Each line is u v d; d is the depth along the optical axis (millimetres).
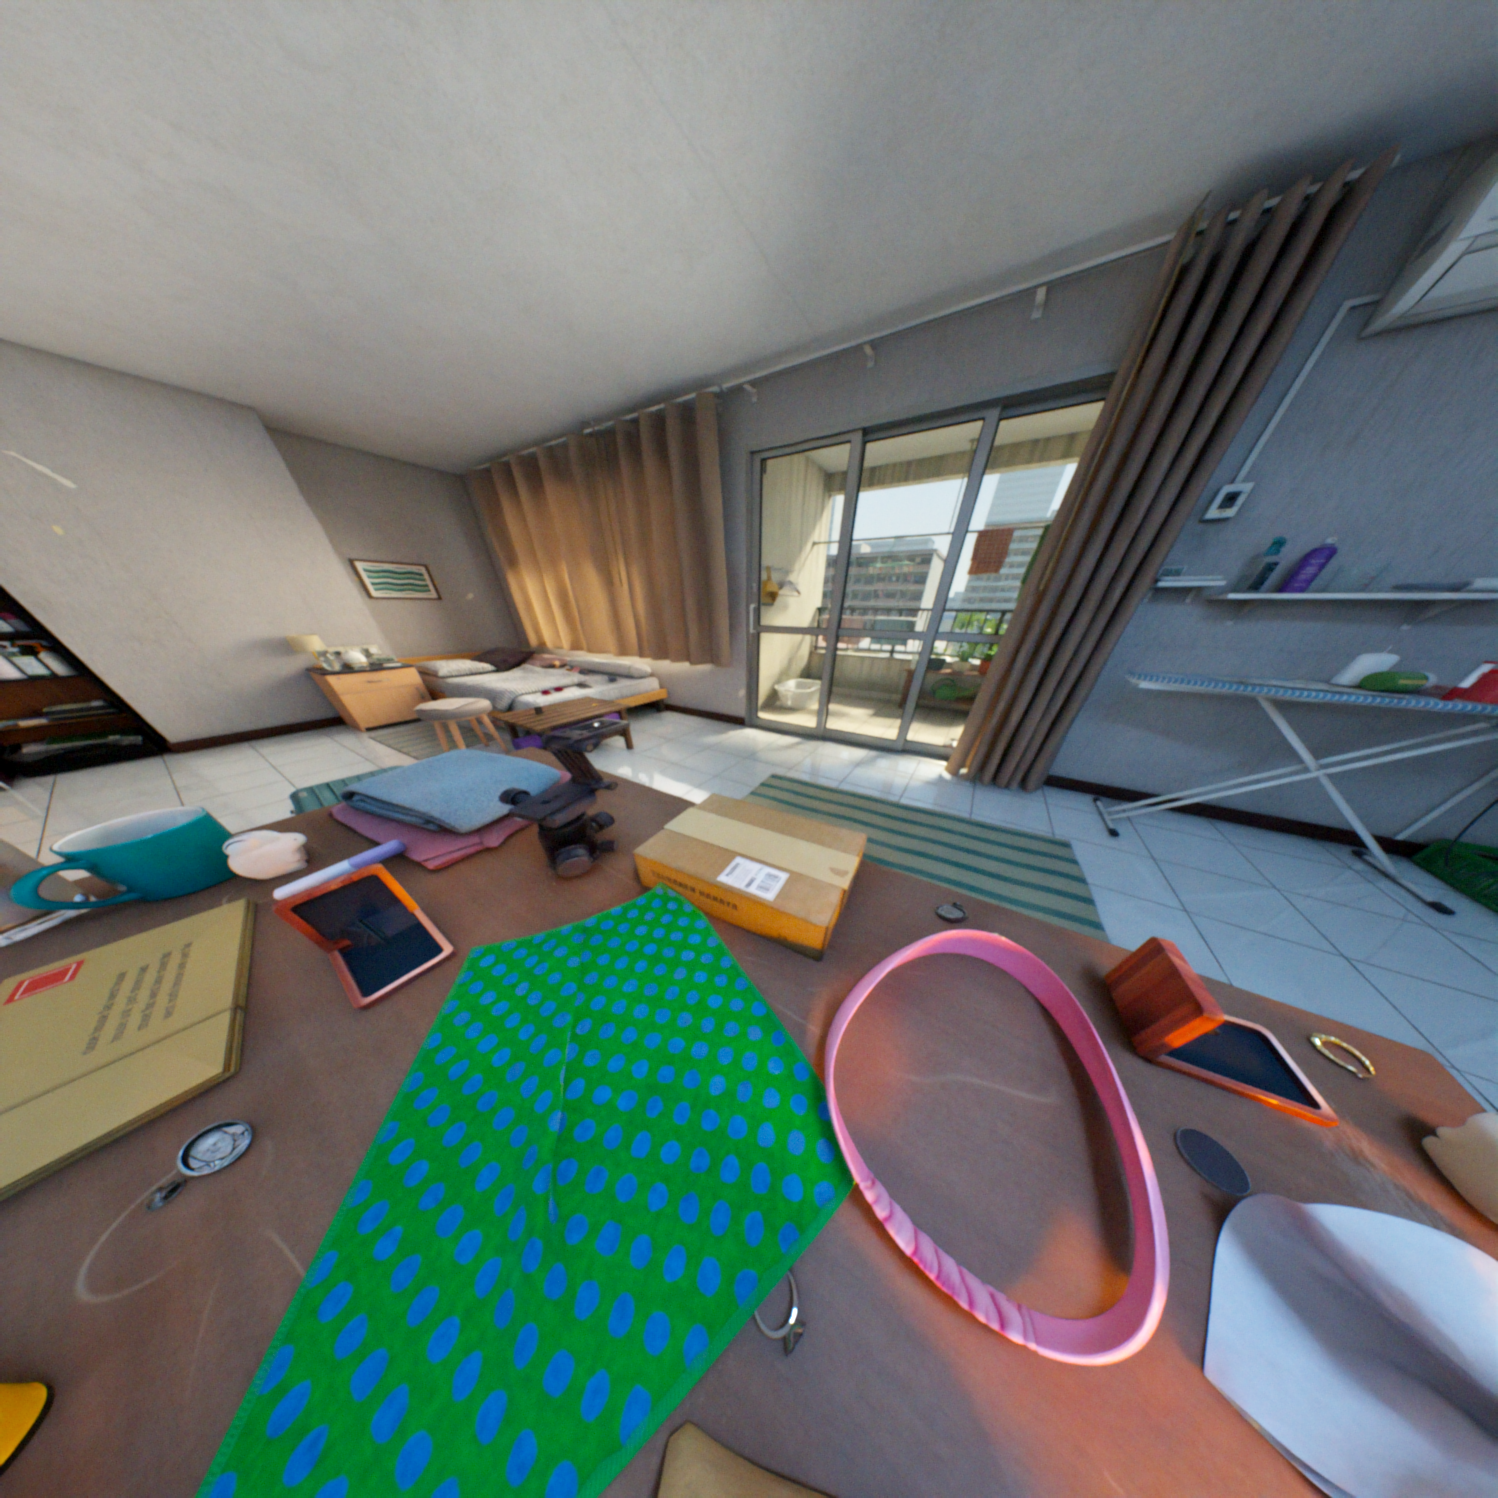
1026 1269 161
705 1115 208
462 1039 242
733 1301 152
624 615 2653
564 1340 142
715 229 999
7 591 1747
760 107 753
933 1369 140
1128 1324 143
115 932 317
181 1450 125
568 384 1713
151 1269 158
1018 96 732
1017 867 1256
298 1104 211
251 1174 185
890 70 699
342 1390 134
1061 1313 151
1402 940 998
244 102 757
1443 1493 109
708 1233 169
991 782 1878
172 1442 126
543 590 2958
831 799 1682
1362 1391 133
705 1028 250
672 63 694
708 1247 165
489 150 831
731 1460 121
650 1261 161
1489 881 1127
